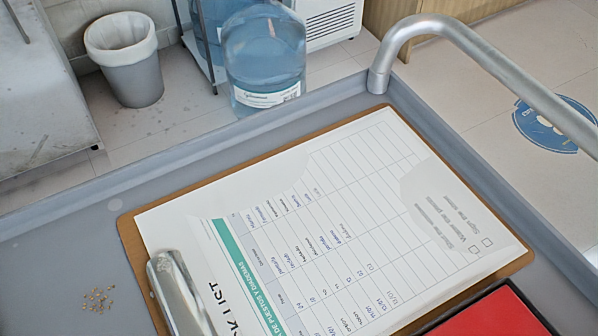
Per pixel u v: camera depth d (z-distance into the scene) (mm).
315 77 1824
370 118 530
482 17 2012
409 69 1843
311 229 445
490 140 1616
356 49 1922
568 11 2059
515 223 450
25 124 1365
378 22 1905
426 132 522
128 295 413
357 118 533
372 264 422
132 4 1763
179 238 442
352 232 442
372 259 425
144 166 480
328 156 498
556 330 372
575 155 1571
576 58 1868
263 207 461
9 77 1246
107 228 455
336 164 492
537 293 408
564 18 2028
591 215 1429
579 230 1398
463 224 446
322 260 425
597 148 398
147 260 430
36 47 1226
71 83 1347
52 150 1474
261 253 430
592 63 1849
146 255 433
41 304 409
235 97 1573
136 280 421
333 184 476
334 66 1861
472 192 469
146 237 443
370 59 1883
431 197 465
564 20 2020
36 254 439
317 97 539
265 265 423
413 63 1864
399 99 551
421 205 459
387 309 397
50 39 1250
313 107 546
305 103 536
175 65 1881
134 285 419
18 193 1514
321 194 469
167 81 1824
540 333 373
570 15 2041
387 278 414
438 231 442
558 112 420
